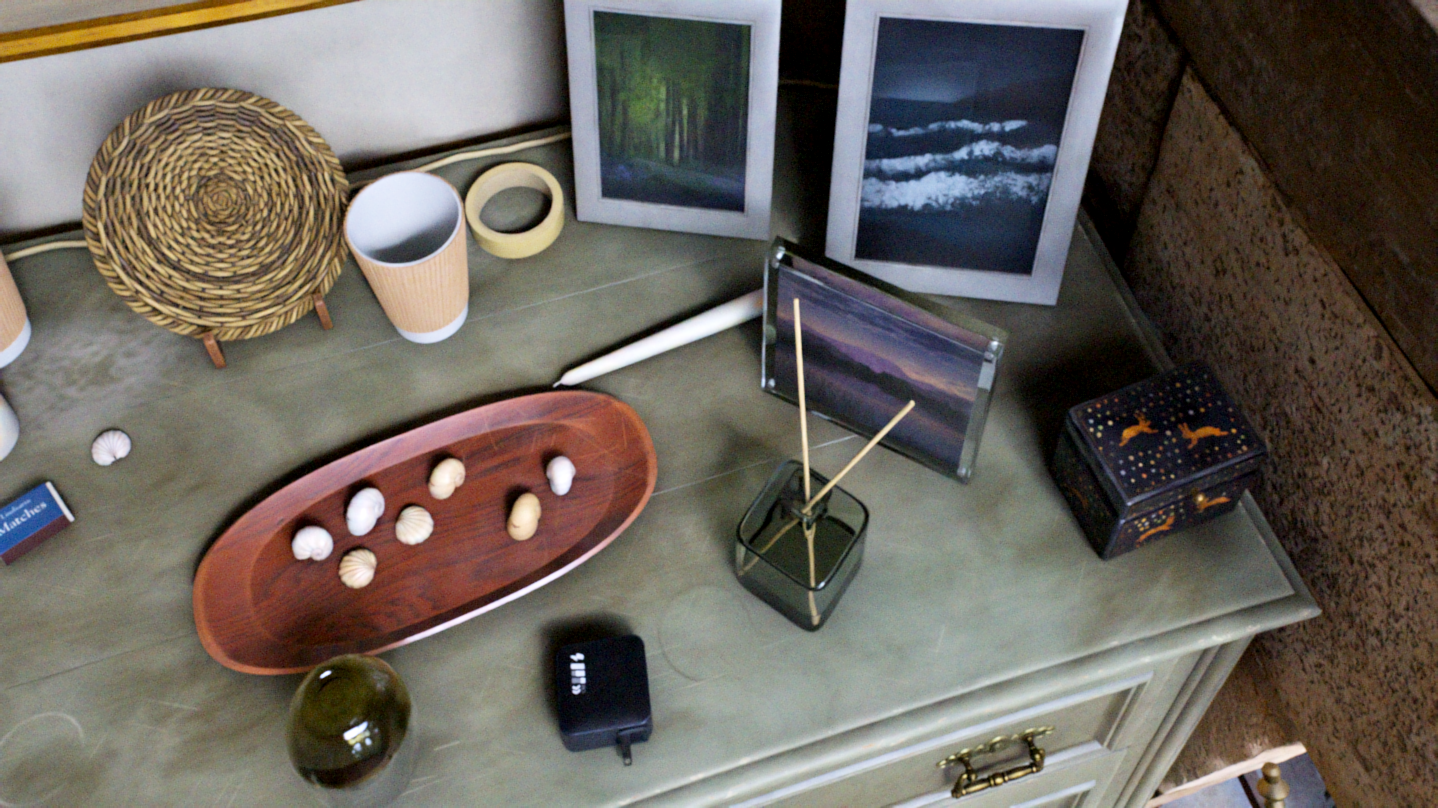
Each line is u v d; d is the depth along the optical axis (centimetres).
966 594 103.0
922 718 97.9
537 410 111.3
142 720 98.5
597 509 106.4
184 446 111.6
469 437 110.4
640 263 122.2
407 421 112.7
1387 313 91.1
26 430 112.7
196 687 99.8
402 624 101.1
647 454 108.0
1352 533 101.1
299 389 114.6
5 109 120.9
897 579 103.7
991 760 113.7
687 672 99.6
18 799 95.7
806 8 139.1
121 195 108.4
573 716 94.5
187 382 115.2
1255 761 132.7
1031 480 108.7
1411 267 88.0
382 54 127.4
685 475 109.3
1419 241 86.7
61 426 112.8
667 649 100.7
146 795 95.5
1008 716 105.3
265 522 105.7
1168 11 108.6
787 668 99.7
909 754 103.9
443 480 106.1
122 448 110.8
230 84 125.2
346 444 111.4
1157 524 102.7
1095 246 122.9
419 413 113.1
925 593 103.1
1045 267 115.9
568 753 96.3
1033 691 99.2
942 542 105.5
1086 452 101.7
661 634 101.4
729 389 114.1
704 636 101.2
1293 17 94.0
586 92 116.6
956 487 108.3
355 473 108.3
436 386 114.7
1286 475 107.8
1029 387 113.8
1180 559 104.6
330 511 106.7
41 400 114.3
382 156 136.3
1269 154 99.5
